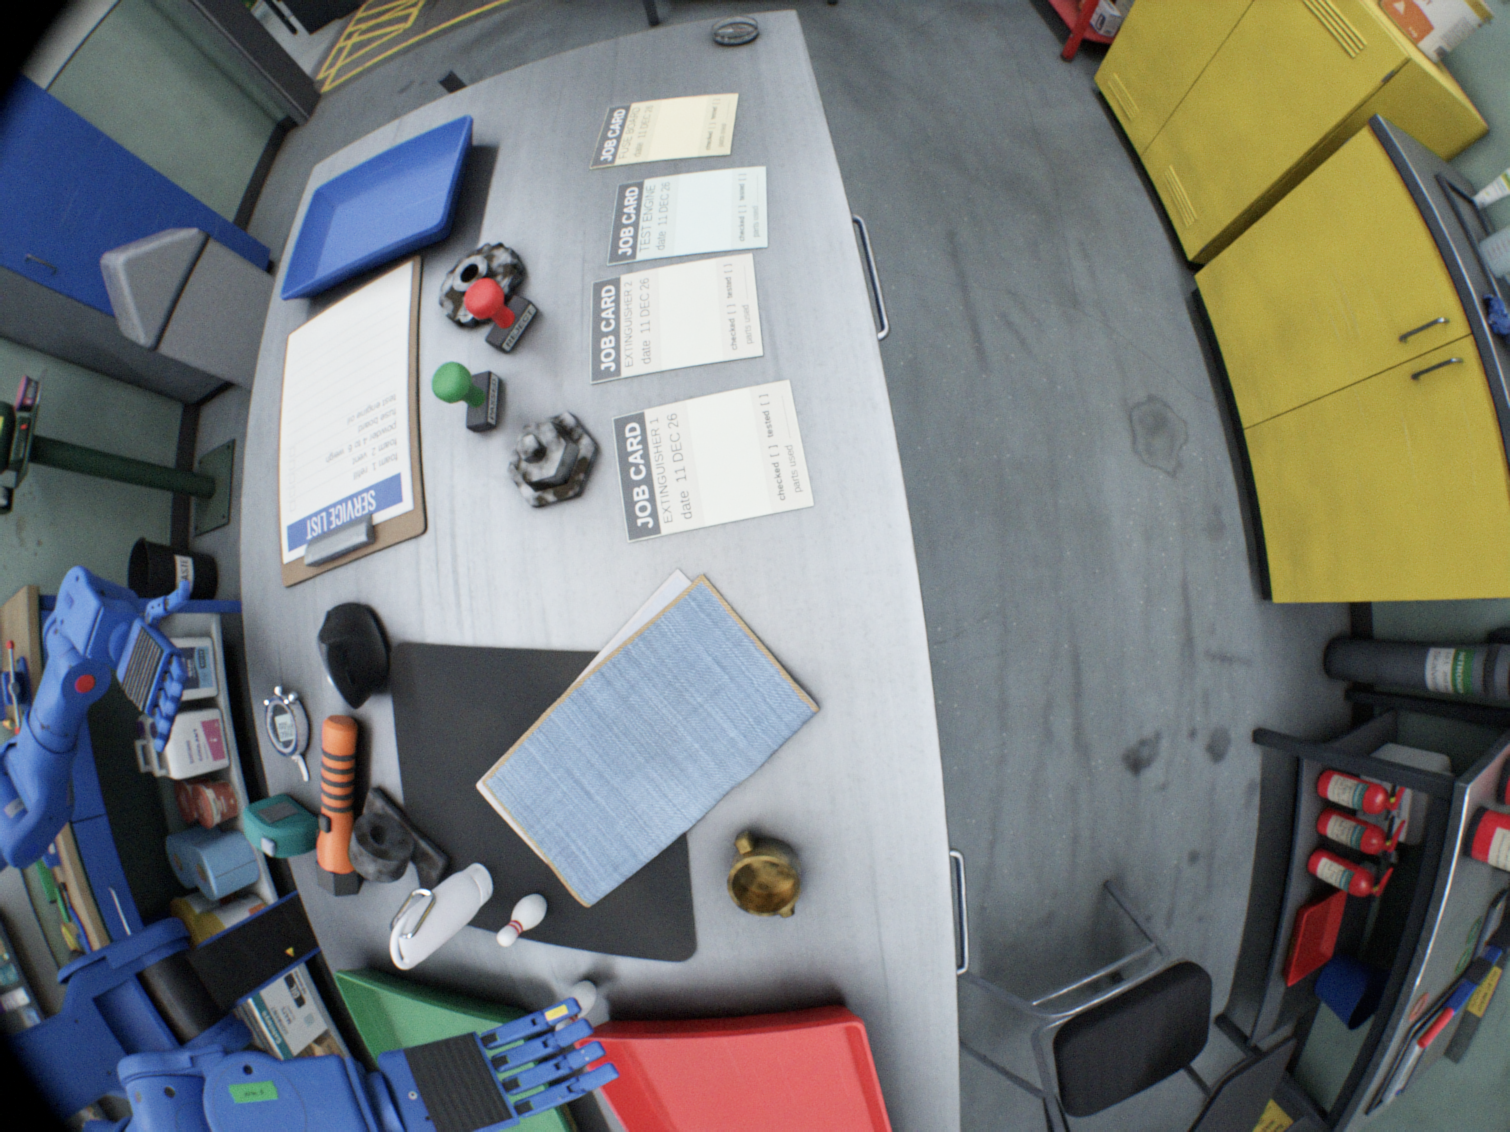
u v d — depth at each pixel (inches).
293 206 53.71
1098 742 48.28
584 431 16.12
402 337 16.30
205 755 36.45
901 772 15.55
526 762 15.31
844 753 15.60
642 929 15.10
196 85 27.61
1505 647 22.24
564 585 15.93
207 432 51.16
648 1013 14.97
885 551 15.96
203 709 39.13
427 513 16.10
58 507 24.49
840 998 15.03
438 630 15.85
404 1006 14.65
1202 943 46.36
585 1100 14.59
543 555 15.99
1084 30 47.20
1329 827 36.60
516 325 15.94
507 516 16.08
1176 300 51.29
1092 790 47.97
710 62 17.34
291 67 44.47
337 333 16.39
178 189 28.25
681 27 17.58
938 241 51.59
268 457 16.33
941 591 49.29
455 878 13.59
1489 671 23.38
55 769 7.12
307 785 15.45
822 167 16.85
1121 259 51.59
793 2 54.88
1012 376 50.57
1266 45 23.27
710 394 16.28
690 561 15.96
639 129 16.99
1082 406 50.38
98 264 19.42
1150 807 47.75
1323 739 47.84
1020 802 47.98
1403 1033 16.55
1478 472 18.60
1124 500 49.77
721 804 15.51
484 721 15.55
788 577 15.93
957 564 49.43
